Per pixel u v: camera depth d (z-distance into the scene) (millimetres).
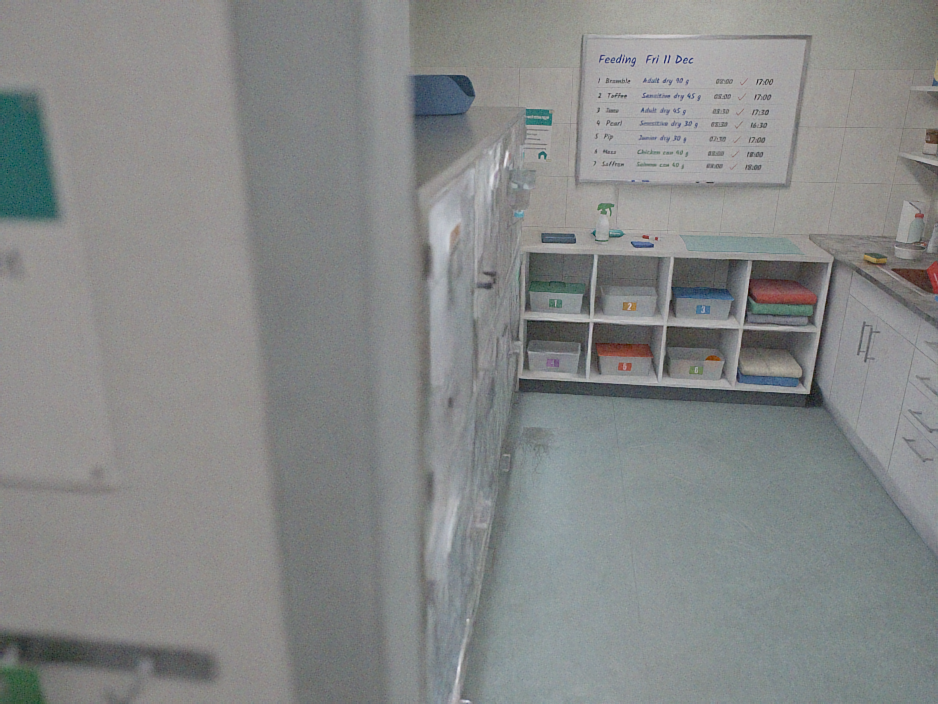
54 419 586
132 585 640
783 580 2861
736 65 4168
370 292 520
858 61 4096
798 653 2502
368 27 464
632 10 4153
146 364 566
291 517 587
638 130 4346
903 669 2438
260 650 646
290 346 538
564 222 4589
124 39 488
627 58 4226
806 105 4201
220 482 593
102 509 617
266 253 517
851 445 3903
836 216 4377
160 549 623
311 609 615
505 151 2802
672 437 3976
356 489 571
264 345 541
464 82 3409
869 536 3137
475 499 2231
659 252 4100
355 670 631
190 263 534
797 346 4466
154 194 520
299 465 571
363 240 508
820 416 4230
